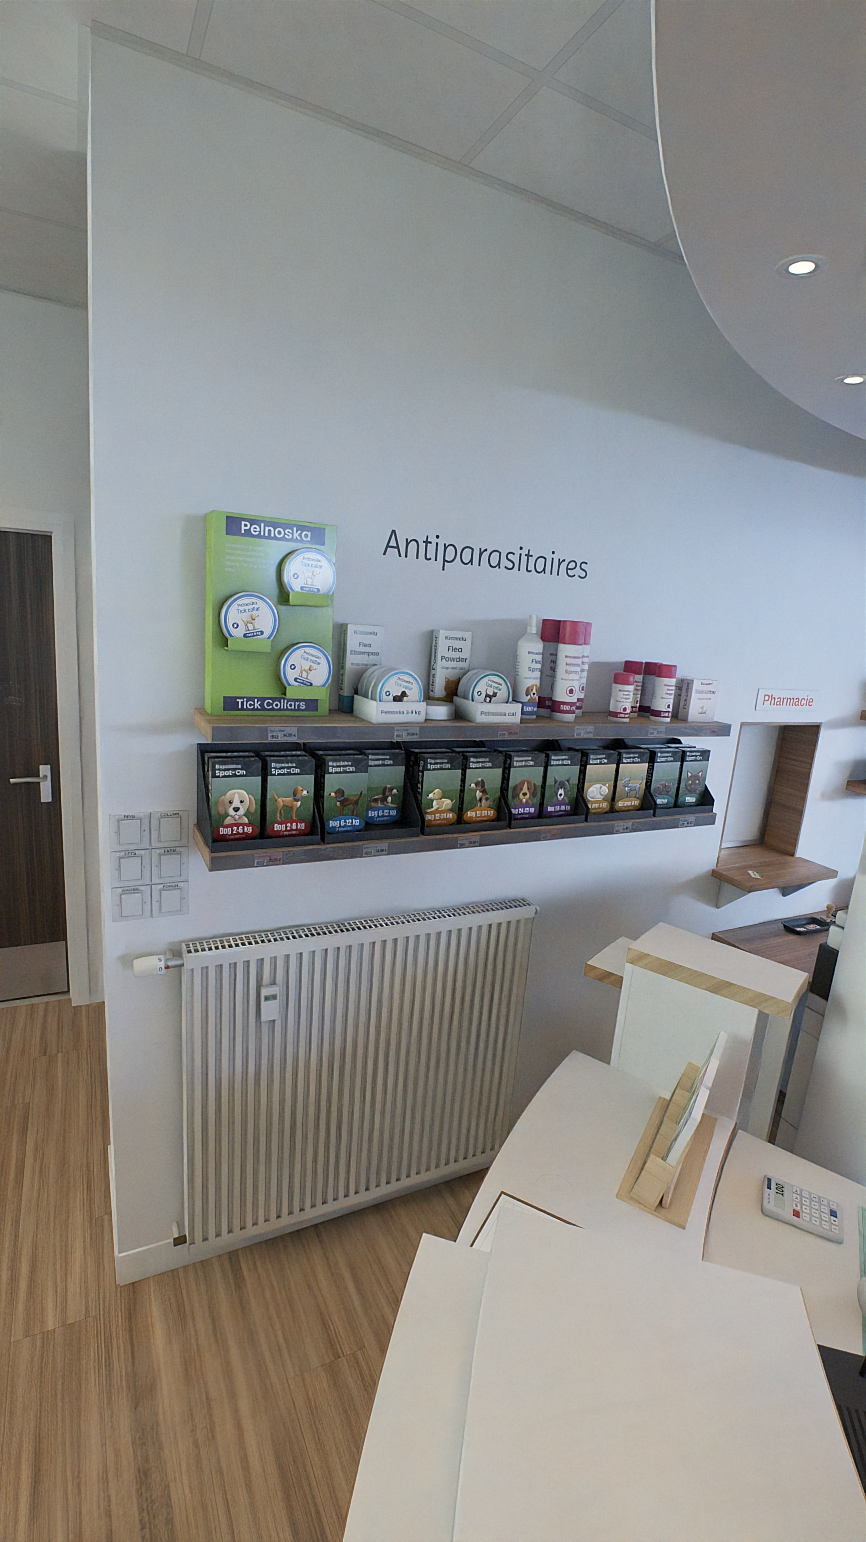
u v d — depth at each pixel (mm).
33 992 3120
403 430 1680
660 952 1629
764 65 701
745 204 939
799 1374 697
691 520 2140
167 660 1560
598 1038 2485
